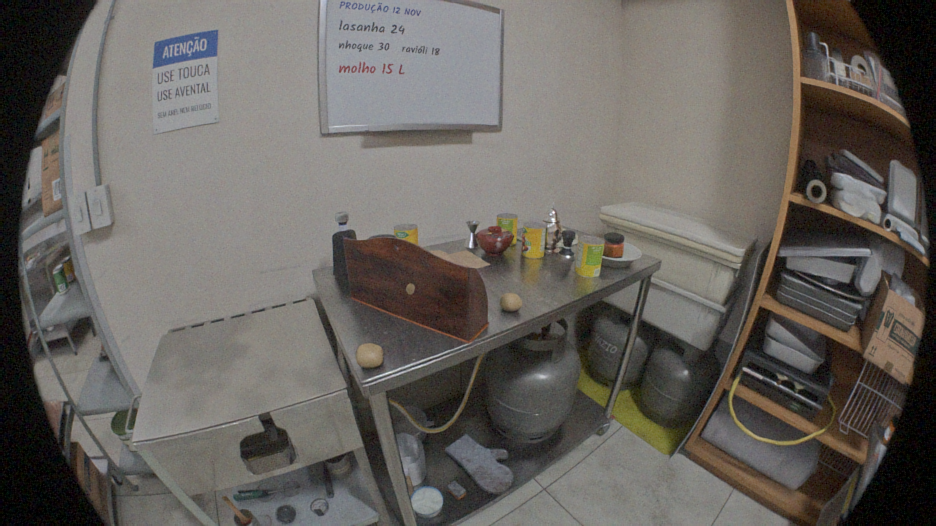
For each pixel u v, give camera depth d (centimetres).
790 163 72.1
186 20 55.0
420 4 91.5
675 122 142.4
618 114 167.8
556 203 159.9
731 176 125.0
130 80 50.9
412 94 102.0
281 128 83.8
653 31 135.6
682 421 136.3
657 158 156.3
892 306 40.3
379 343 61.7
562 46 131.0
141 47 49.1
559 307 76.1
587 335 220.8
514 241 116.1
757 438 86.4
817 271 73.2
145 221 66.9
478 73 112.6
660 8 127.2
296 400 58.7
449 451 115.6
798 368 82.2
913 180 32.1
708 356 131.8
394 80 97.0
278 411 55.4
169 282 75.7
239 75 71.3
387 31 89.6
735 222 127.8
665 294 133.5
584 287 85.5
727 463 102.5
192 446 45.4
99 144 50.4
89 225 51.9
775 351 90.3
